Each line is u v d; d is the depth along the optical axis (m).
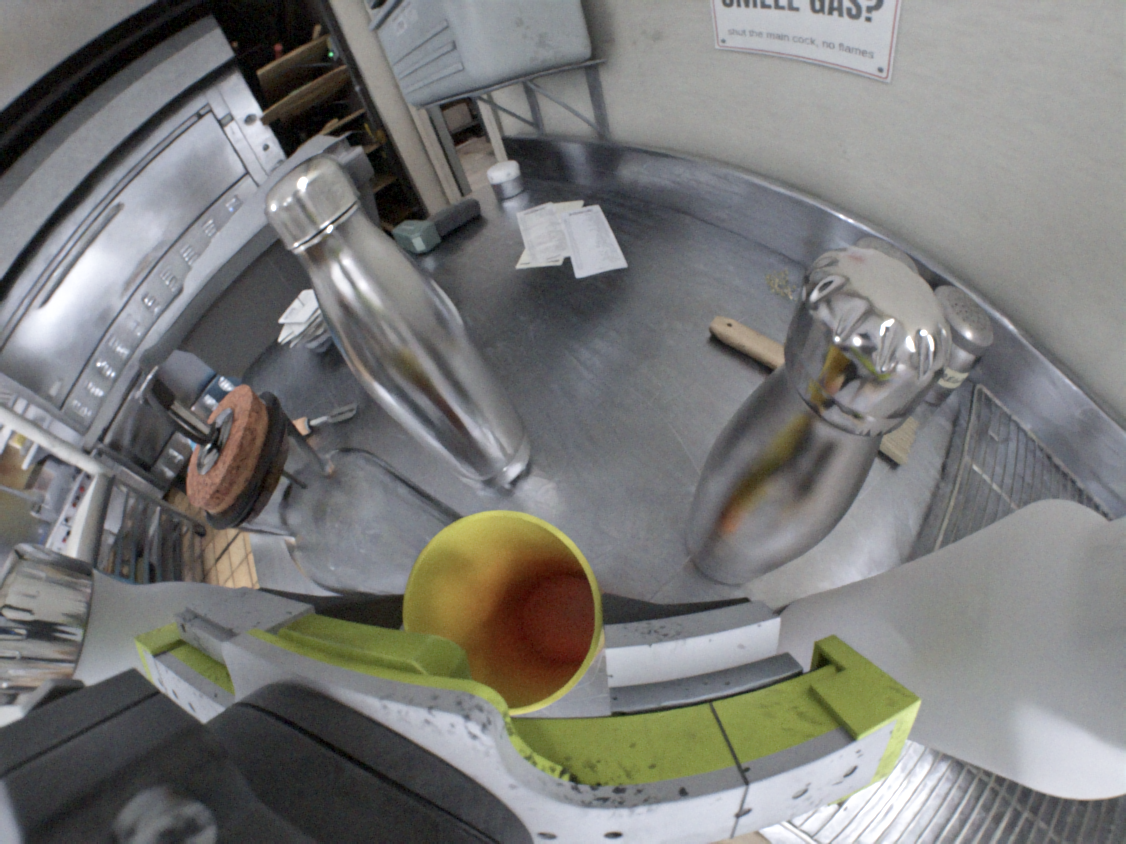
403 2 0.208
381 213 1.771
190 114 0.527
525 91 0.503
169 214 0.707
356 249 0.124
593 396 0.316
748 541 0.125
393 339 0.151
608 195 0.525
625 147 0.434
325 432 0.367
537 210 0.537
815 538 0.111
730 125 0.324
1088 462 0.103
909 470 0.213
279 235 0.103
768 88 0.246
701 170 0.374
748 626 0.060
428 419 0.192
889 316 0.050
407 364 0.161
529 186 0.611
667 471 0.267
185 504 1.654
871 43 0.122
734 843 0.094
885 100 0.157
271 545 0.297
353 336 0.143
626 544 0.244
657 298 0.368
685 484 0.258
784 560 0.129
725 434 0.131
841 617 0.106
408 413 0.185
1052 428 0.139
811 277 0.065
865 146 0.214
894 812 0.071
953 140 0.128
